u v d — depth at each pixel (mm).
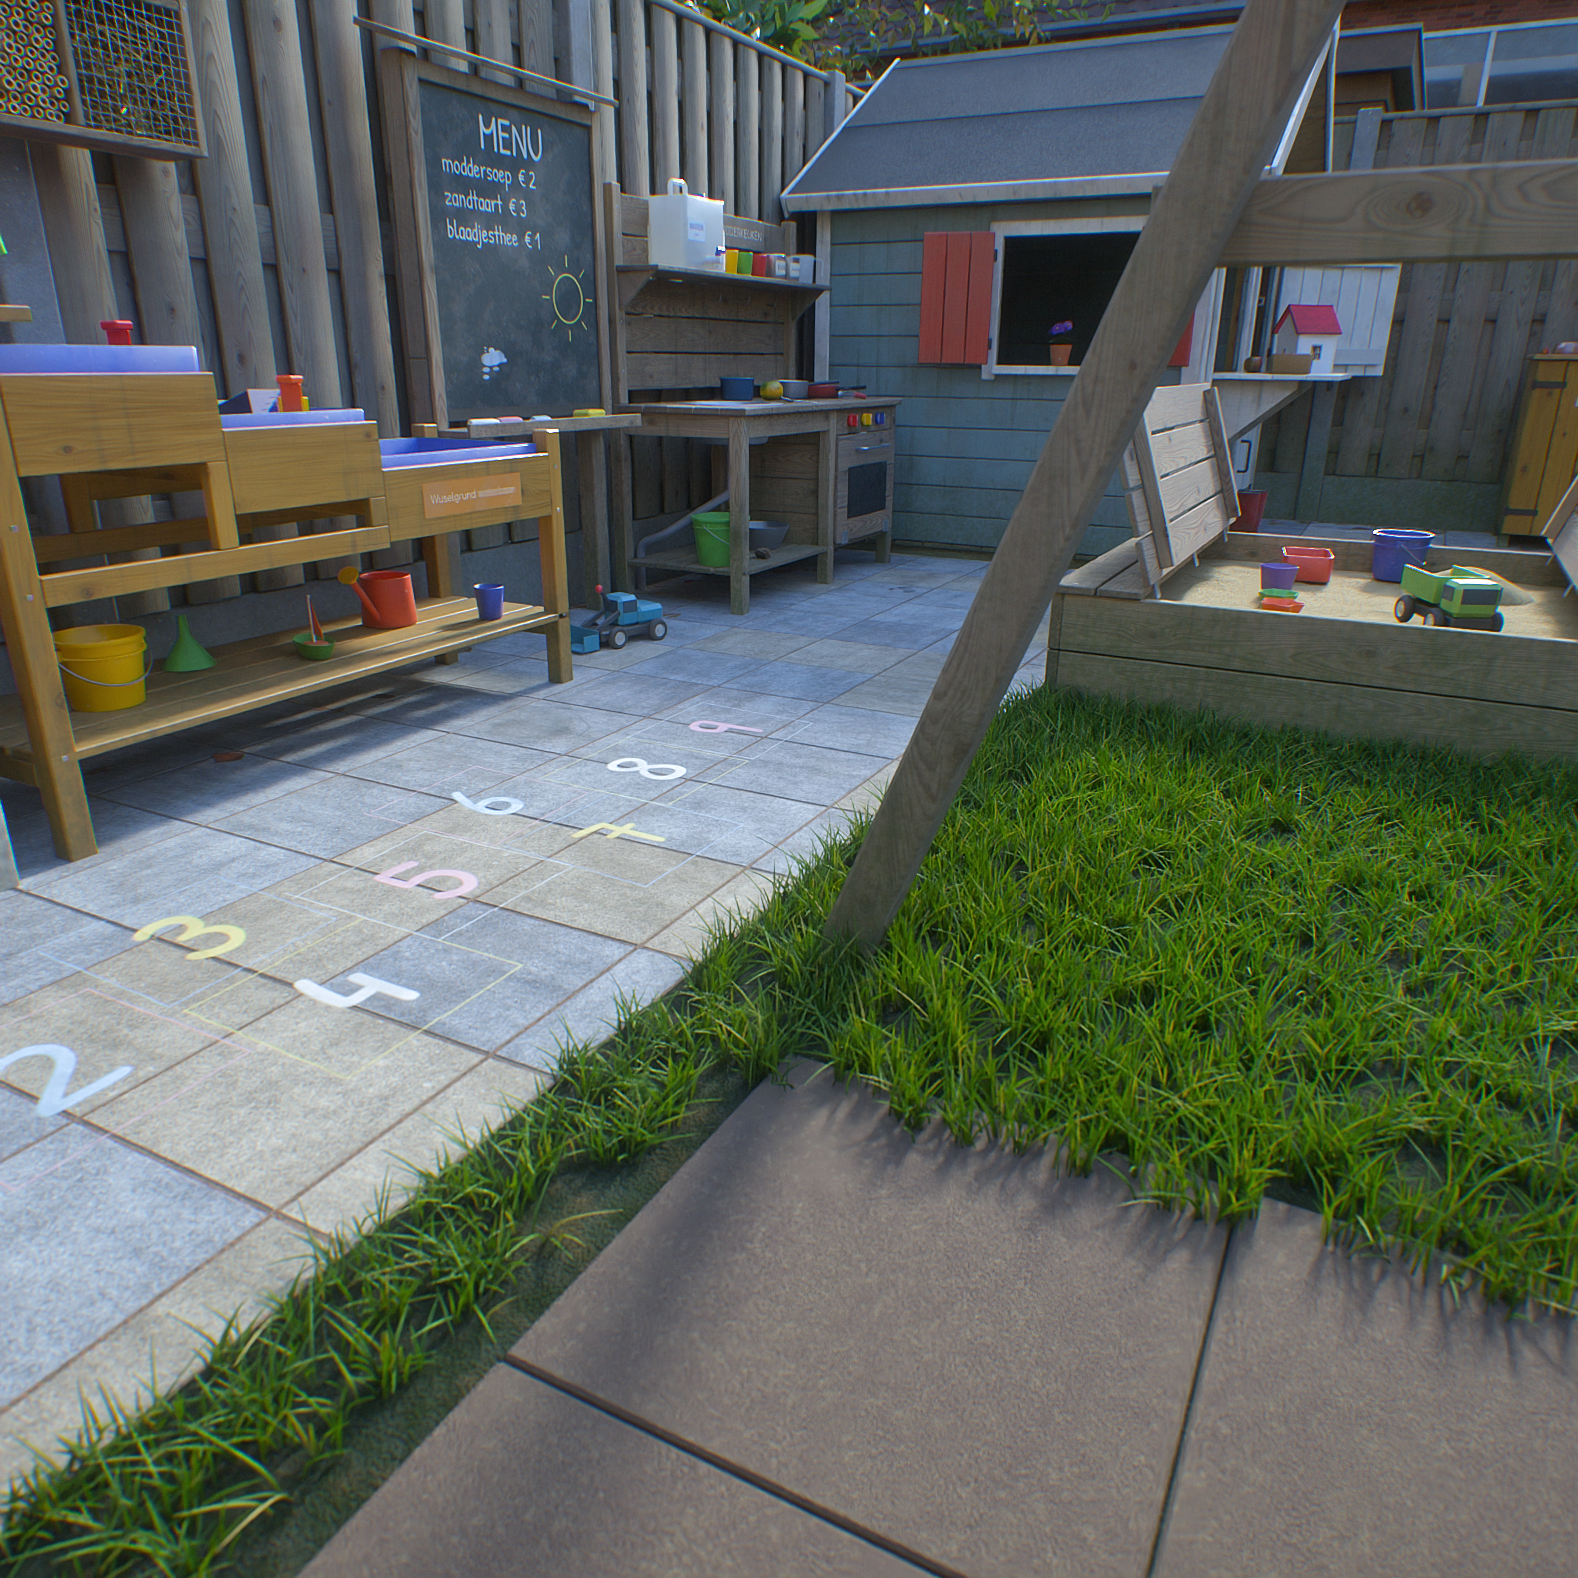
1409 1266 1035
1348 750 2370
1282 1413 889
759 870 1832
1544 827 1878
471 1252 1010
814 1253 1043
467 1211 1100
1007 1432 871
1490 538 5377
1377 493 5761
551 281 3202
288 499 2073
